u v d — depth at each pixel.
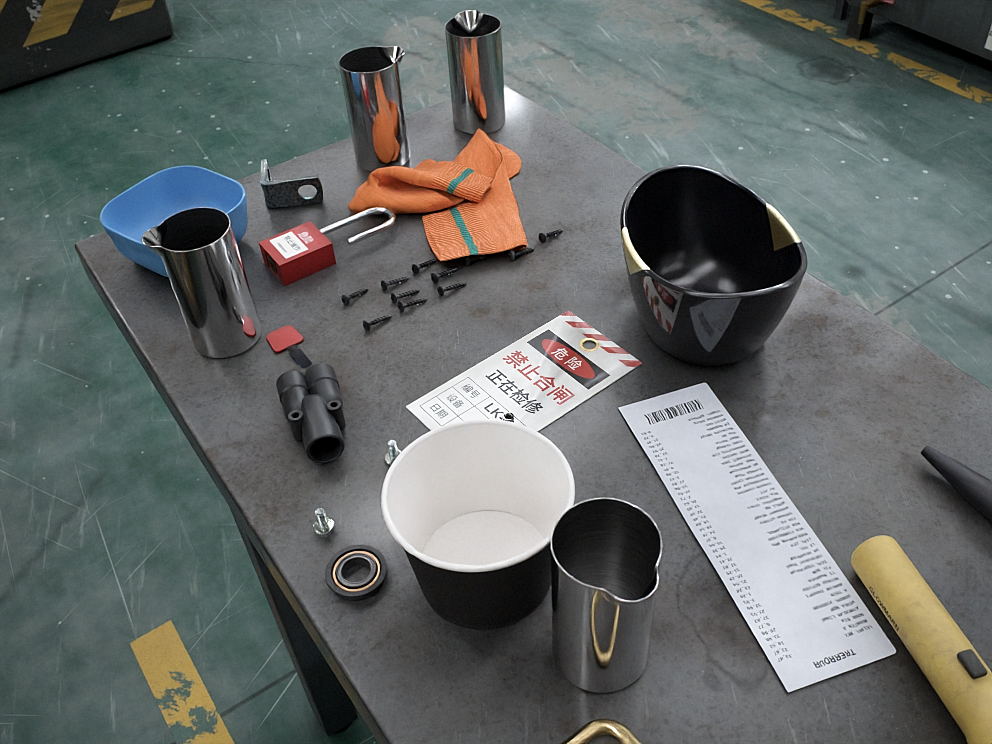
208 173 0.763
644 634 0.443
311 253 0.717
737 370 0.629
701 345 0.600
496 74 0.835
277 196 0.789
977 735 0.418
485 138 0.819
